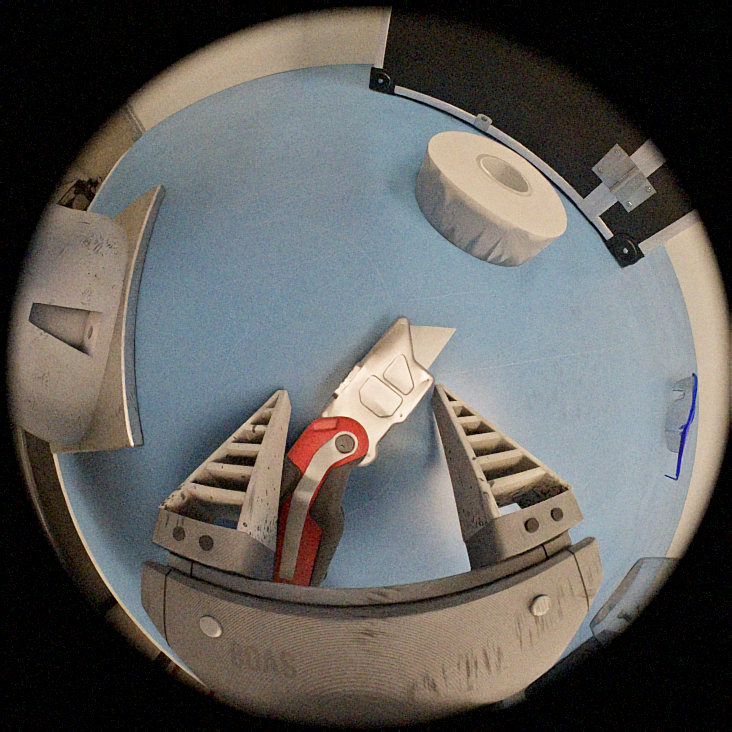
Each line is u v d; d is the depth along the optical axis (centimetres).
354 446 8.9
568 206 14.7
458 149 9.3
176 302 11.0
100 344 8.1
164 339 10.7
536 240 9.4
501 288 12.4
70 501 7.3
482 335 12.0
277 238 11.8
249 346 11.1
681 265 17.4
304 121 13.5
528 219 9.0
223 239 11.6
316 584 8.2
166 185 11.9
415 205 12.7
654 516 12.1
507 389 11.8
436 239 12.5
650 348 14.0
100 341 8.0
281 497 8.5
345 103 14.4
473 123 14.3
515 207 9.0
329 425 9.2
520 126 11.3
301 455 8.7
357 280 11.8
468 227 10.6
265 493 6.5
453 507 10.9
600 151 6.9
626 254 12.8
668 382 14.2
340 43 11.6
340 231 12.1
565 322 12.7
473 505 6.2
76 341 6.9
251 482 6.0
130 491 9.2
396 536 10.5
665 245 21.2
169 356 10.6
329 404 9.7
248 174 12.3
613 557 11.0
